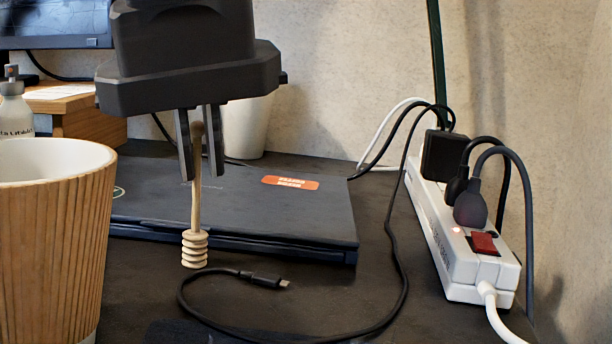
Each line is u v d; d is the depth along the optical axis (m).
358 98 0.741
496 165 0.709
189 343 0.312
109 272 0.402
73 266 0.257
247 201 0.496
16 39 0.680
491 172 0.715
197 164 0.383
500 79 0.660
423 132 0.728
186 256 0.410
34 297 0.253
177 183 0.543
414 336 0.325
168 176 0.567
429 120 0.719
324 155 0.790
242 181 0.557
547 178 0.687
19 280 0.246
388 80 0.716
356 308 0.358
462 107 0.695
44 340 0.268
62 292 0.260
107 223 0.276
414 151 0.743
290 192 0.526
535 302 0.735
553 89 0.638
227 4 0.286
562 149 0.664
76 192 0.239
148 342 0.312
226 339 0.316
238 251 0.443
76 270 0.260
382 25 0.688
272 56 0.312
